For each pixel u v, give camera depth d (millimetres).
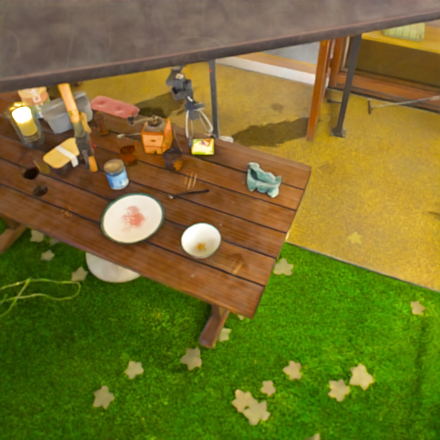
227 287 1556
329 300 2303
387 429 1827
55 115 2135
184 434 1816
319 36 683
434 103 3544
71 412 1861
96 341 2116
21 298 2290
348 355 2083
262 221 1785
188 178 1968
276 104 3623
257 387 1970
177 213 1814
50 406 1887
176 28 662
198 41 655
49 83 581
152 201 1838
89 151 1878
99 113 2112
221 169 2013
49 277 2393
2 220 2685
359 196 2857
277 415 1877
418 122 3449
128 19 659
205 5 691
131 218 1783
